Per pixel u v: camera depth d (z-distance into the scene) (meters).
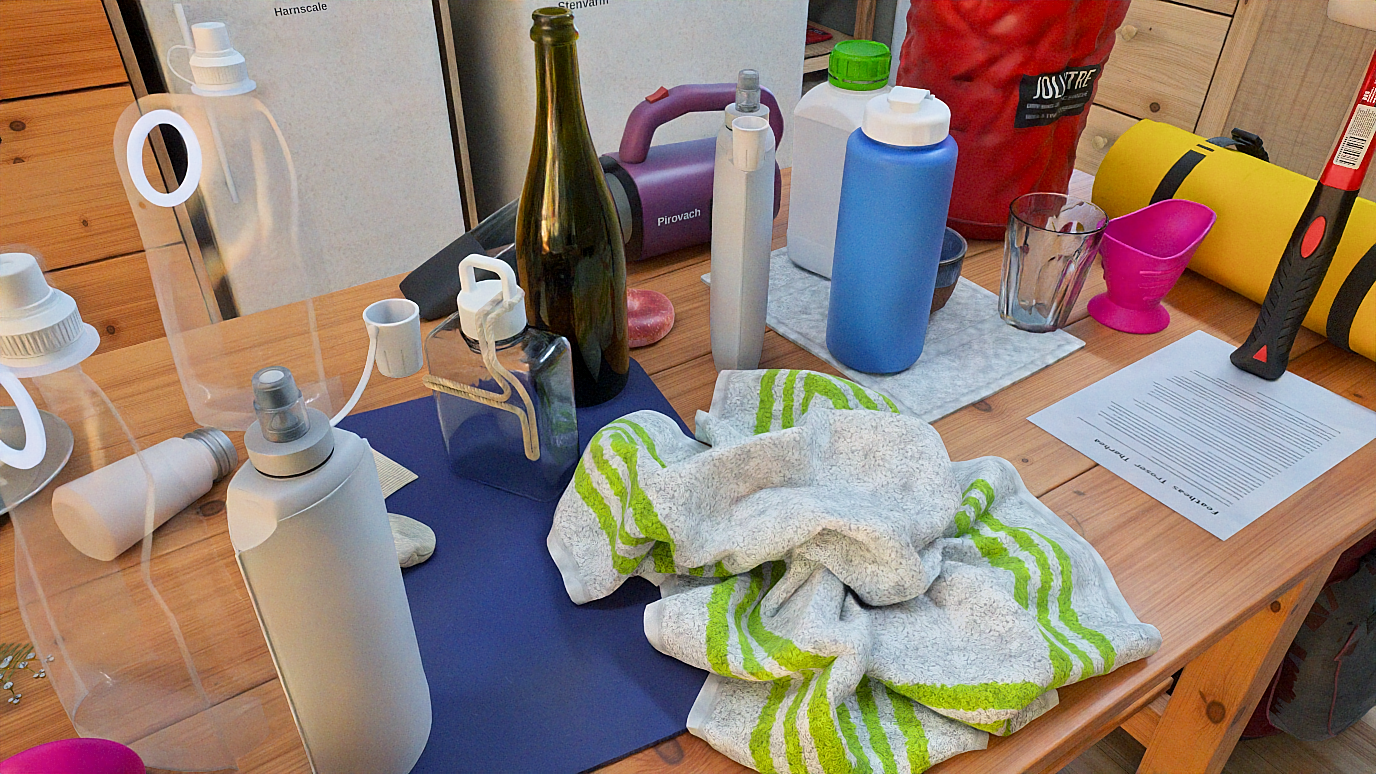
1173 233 0.907
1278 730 1.376
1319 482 0.734
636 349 0.871
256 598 0.409
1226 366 0.855
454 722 0.552
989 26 0.922
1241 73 2.081
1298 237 0.776
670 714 0.557
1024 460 0.750
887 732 0.544
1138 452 0.758
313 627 0.427
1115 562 0.664
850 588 0.594
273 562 0.400
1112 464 0.746
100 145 1.633
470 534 0.673
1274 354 0.825
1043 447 0.763
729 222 0.745
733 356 0.809
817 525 0.575
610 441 0.662
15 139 1.566
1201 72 2.149
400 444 0.752
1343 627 1.225
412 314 0.457
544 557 0.656
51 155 1.603
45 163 1.604
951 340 0.881
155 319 1.819
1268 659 1.040
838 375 0.841
